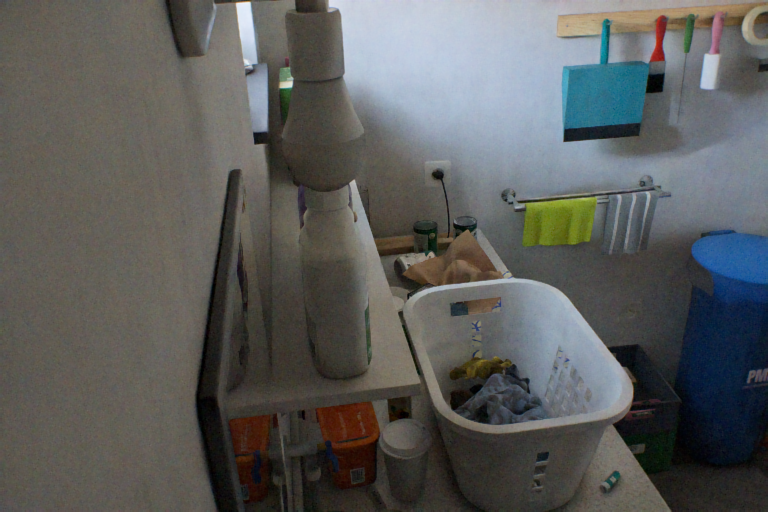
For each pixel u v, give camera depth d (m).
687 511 2.314
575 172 2.232
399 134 2.084
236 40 0.976
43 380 0.161
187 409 0.332
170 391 0.298
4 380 0.141
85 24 0.227
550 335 1.393
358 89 2.005
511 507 1.167
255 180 1.080
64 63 0.201
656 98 2.163
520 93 2.087
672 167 2.279
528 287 1.425
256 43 1.733
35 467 0.151
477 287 1.423
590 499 1.212
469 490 1.186
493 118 2.108
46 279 0.169
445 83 2.037
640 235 2.210
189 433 0.330
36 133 0.173
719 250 2.276
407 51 1.979
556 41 2.034
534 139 2.159
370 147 2.088
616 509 1.190
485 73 2.043
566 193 2.260
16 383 0.146
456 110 2.079
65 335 0.178
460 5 1.946
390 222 2.207
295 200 1.535
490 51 2.016
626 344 2.579
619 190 2.210
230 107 0.758
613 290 2.461
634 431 2.298
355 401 0.922
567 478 1.145
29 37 0.175
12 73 0.162
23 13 0.173
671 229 2.386
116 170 0.246
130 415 0.231
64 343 0.177
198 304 0.398
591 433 1.086
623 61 2.093
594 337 1.237
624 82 2.019
